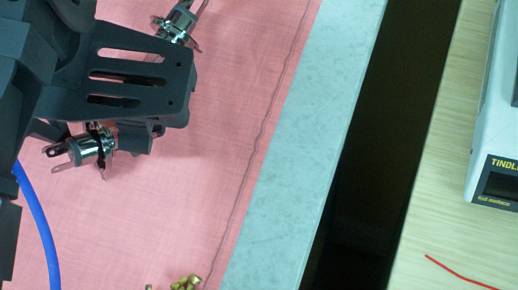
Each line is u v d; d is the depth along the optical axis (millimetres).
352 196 1345
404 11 892
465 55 695
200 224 565
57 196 577
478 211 630
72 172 586
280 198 574
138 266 553
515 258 612
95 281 548
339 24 640
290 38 634
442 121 666
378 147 1174
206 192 576
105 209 572
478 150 595
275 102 608
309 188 577
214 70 622
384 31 934
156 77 471
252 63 624
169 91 465
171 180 581
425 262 612
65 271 552
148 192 577
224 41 634
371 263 1492
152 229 565
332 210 1265
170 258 555
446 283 604
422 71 978
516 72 606
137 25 643
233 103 609
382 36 943
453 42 702
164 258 555
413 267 611
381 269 1486
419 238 621
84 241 562
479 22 710
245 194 575
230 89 614
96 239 562
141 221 567
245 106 607
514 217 627
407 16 897
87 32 426
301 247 557
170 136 597
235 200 573
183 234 562
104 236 563
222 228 563
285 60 625
